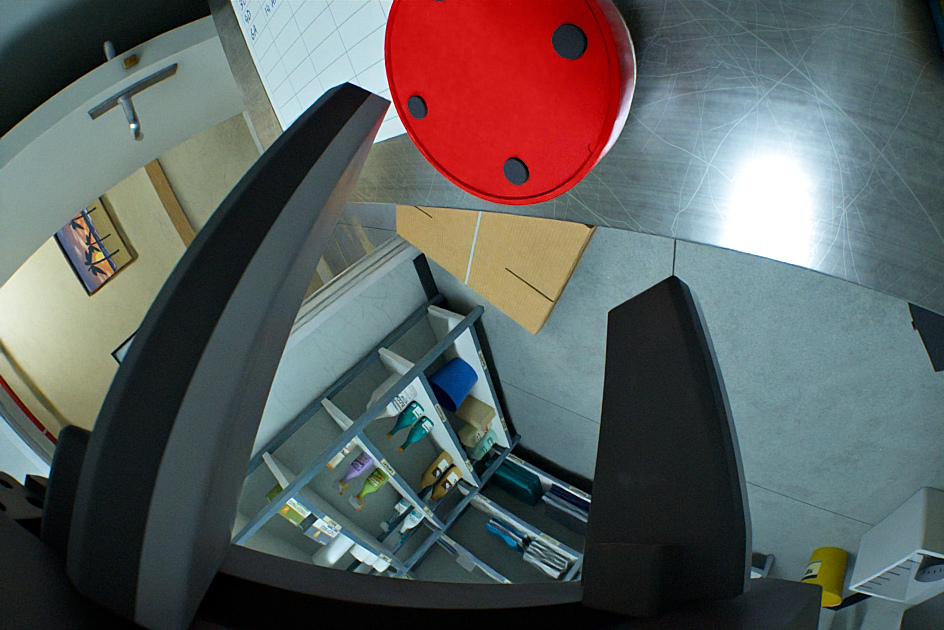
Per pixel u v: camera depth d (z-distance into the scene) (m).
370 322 1.873
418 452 2.428
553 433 2.356
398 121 0.202
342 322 1.743
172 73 0.351
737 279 0.950
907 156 0.055
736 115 0.096
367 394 1.972
